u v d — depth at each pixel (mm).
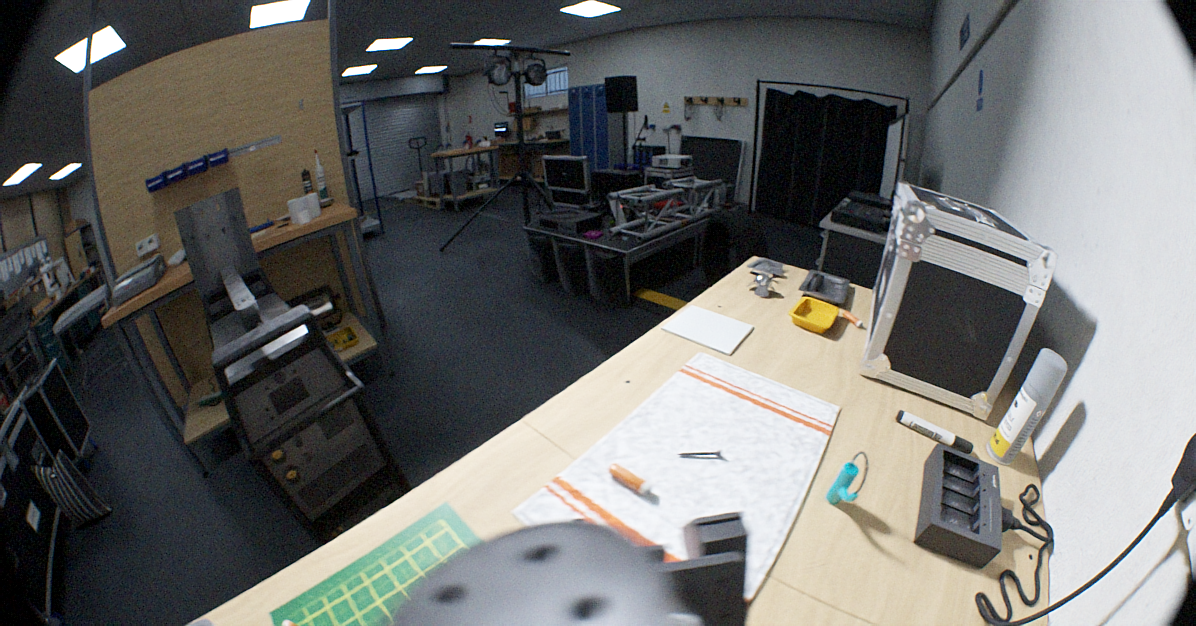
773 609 244
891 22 2659
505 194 6359
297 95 1409
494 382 1801
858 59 3196
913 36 2601
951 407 426
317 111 1539
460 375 1849
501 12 3691
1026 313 304
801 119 3801
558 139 6574
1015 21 402
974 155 1015
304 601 221
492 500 360
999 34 550
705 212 2945
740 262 2162
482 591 62
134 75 571
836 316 644
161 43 1058
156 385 1541
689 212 3124
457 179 5185
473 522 335
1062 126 302
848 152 3602
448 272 3120
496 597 60
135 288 723
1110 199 182
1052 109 331
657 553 152
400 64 5527
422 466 1323
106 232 724
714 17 4009
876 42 2944
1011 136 595
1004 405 402
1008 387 437
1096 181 215
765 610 245
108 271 2938
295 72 1341
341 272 1911
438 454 1384
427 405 1641
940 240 371
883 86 3151
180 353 1242
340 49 3615
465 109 8471
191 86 897
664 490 367
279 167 1488
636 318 2336
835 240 1615
